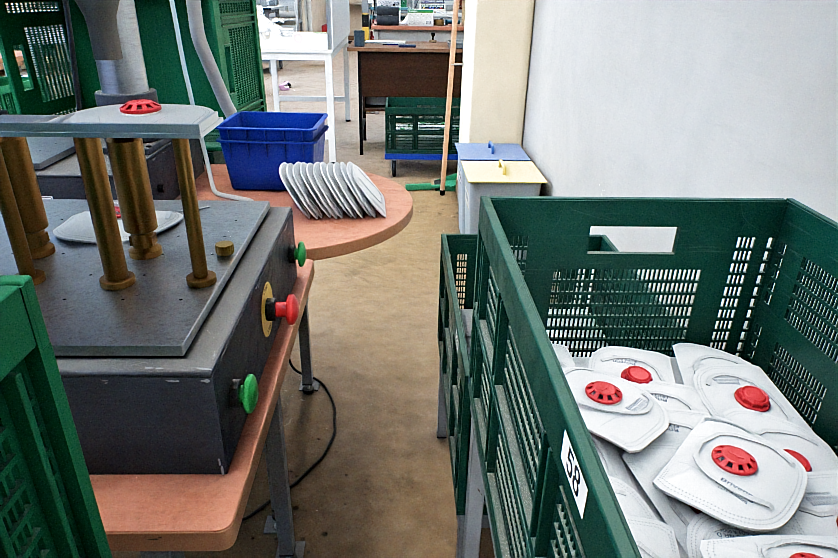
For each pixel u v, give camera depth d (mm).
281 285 880
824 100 911
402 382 1949
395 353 2102
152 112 622
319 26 12378
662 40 1473
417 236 3085
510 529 598
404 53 4231
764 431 675
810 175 941
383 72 4283
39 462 325
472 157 2828
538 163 2777
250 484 616
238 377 645
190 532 542
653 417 662
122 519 552
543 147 2682
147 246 732
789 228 768
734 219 779
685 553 556
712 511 547
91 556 388
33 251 726
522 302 511
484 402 781
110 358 569
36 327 319
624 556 284
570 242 788
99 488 585
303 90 7250
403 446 1679
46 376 328
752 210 774
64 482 361
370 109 4411
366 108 4427
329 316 2329
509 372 602
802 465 604
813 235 724
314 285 2567
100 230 634
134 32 1202
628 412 655
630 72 1676
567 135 2301
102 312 615
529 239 785
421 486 1545
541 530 444
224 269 711
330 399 1864
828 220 705
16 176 686
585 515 333
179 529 543
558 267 803
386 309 2386
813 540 518
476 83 3000
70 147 1220
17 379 303
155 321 600
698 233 786
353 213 1262
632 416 655
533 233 782
